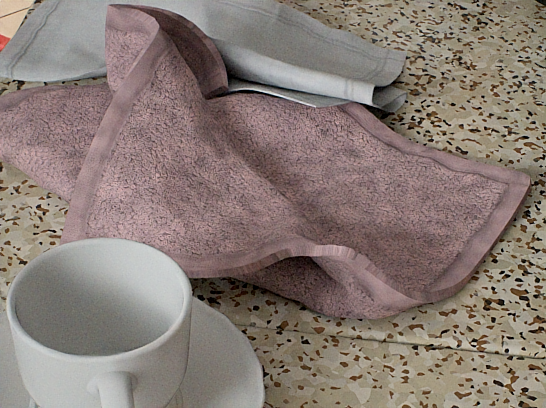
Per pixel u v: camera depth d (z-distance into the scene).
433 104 0.676
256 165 0.619
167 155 0.586
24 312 0.485
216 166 0.595
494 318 0.566
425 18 0.736
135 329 0.514
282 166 0.622
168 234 0.562
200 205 0.576
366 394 0.530
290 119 0.630
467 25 0.733
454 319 0.564
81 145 0.607
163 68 0.597
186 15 0.695
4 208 0.600
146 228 0.563
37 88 0.635
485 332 0.559
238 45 0.645
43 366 0.458
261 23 0.696
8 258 0.576
